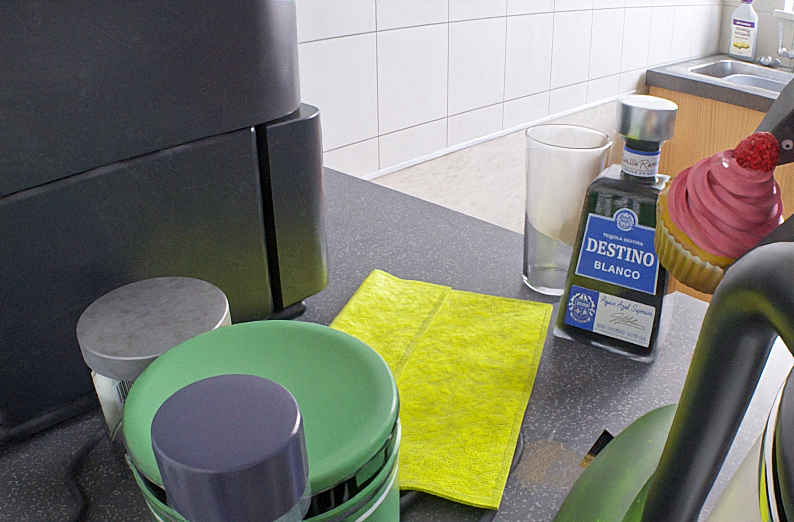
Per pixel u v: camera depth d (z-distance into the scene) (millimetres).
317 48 813
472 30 1009
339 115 879
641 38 1435
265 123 418
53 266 347
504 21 1057
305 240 467
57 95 314
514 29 1083
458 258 602
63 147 327
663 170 1569
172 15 341
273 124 416
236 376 135
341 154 906
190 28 351
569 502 297
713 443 193
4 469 359
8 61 288
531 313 510
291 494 122
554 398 422
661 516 219
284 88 415
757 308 154
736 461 358
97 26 314
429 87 984
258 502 117
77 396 385
